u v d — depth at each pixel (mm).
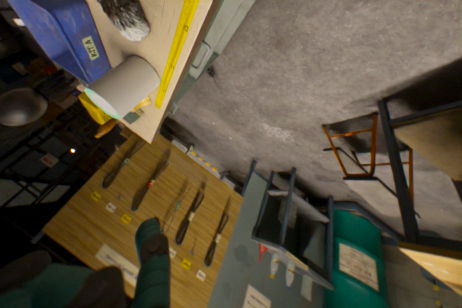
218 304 1659
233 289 1756
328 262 1779
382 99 1156
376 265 1807
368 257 1836
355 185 1076
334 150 1289
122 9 286
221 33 893
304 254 2189
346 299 1667
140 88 402
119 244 1589
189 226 1858
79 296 53
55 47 531
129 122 789
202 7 257
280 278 1960
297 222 2361
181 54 348
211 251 1779
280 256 1837
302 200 2010
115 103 358
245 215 2150
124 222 1676
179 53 349
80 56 435
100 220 1619
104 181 1739
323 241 2369
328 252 1834
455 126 846
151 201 1839
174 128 3353
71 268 62
